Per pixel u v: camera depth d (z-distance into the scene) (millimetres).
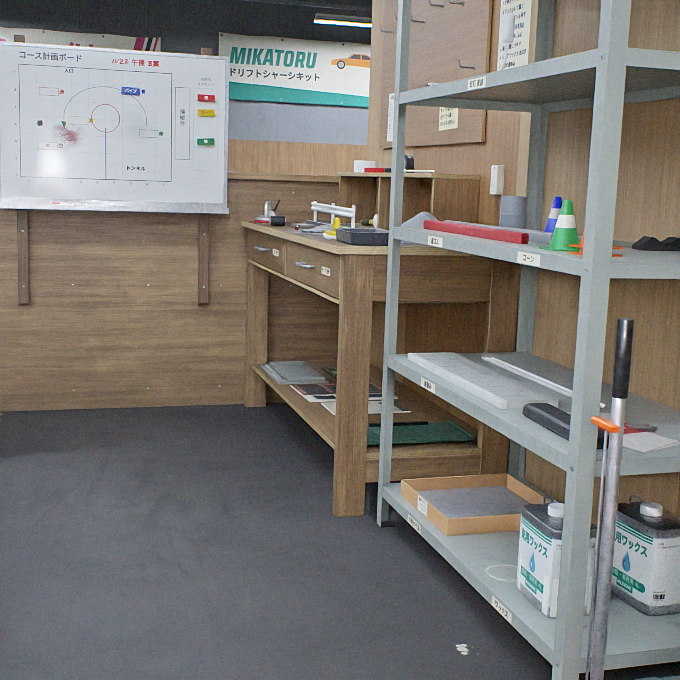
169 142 3989
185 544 2653
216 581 2418
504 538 2443
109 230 4034
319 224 3851
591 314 1719
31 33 13013
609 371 2489
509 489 2825
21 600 2274
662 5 2255
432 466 2972
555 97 2585
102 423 3896
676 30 2206
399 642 2132
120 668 1978
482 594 2168
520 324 2895
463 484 2803
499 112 3082
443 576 2498
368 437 3039
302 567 2524
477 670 2021
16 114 3811
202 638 2119
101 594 2321
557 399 2192
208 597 2325
